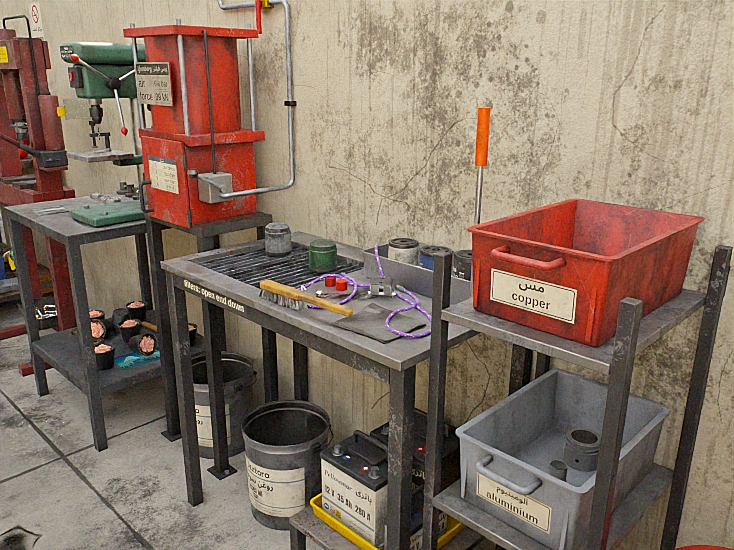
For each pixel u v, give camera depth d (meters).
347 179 1.869
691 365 1.278
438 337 1.150
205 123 1.854
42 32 3.213
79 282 2.068
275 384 2.217
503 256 0.987
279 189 1.991
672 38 1.173
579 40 1.295
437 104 1.580
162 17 2.391
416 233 1.723
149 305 2.895
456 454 1.603
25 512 1.949
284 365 2.321
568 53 1.317
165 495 2.030
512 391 1.550
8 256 3.628
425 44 1.567
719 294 1.181
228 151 1.931
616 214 1.276
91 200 2.536
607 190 1.321
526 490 1.065
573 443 1.320
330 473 1.546
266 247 1.844
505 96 1.442
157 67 1.807
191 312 2.742
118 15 2.625
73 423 2.437
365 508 1.476
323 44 1.818
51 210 2.329
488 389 1.664
